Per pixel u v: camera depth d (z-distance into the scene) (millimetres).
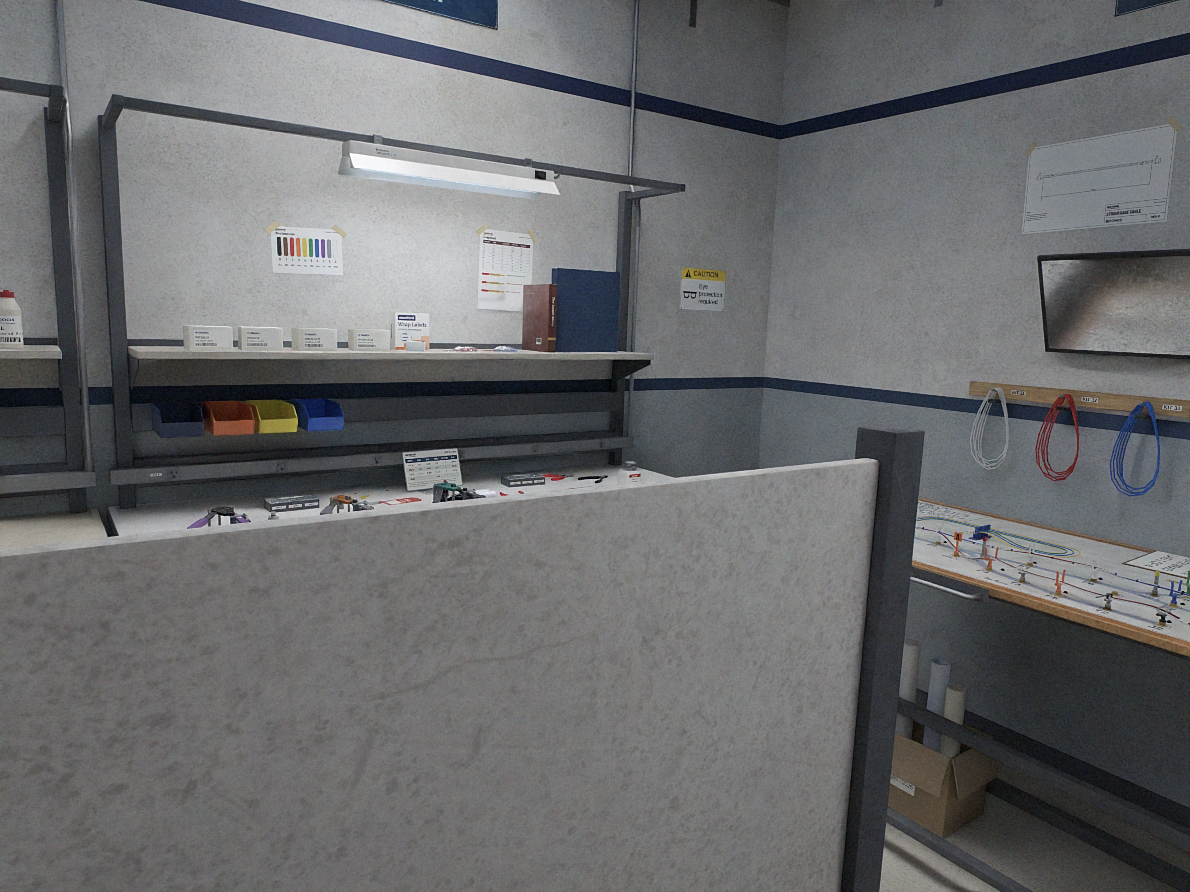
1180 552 2439
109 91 2216
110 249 2229
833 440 3475
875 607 555
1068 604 1806
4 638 282
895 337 3197
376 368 2747
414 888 390
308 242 2563
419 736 379
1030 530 2471
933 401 3079
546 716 419
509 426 3067
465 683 389
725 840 513
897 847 2382
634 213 3242
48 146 2119
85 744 301
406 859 385
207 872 334
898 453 538
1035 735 2833
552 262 3066
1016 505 2840
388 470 2824
